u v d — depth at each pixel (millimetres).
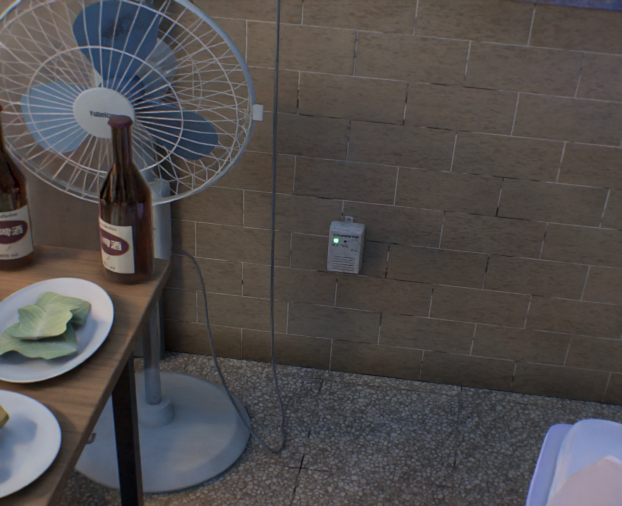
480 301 2437
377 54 2111
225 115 2238
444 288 2429
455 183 2262
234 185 2339
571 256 2331
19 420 1387
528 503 1653
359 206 2328
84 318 1567
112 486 2256
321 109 2199
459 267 2389
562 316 2431
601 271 2344
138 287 1657
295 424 2458
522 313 2441
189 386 2493
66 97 1824
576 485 1405
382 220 2342
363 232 2334
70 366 1464
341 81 2156
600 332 2443
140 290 1651
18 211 1621
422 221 2329
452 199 2286
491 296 2425
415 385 2590
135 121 1926
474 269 2386
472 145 2202
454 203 2291
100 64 1755
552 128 2155
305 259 2433
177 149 1868
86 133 1831
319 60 2135
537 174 2222
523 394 2581
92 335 1537
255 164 2299
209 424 2387
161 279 1681
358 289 2464
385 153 2241
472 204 2287
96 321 1564
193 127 1802
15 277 1664
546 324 2450
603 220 2266
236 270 2479
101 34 1724
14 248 1653
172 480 2264
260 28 2111
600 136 2151
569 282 2373
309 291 2487
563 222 2283
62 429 1390
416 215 2322
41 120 1849
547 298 2407
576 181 2219
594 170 2198
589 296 2388
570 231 2294
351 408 2512
